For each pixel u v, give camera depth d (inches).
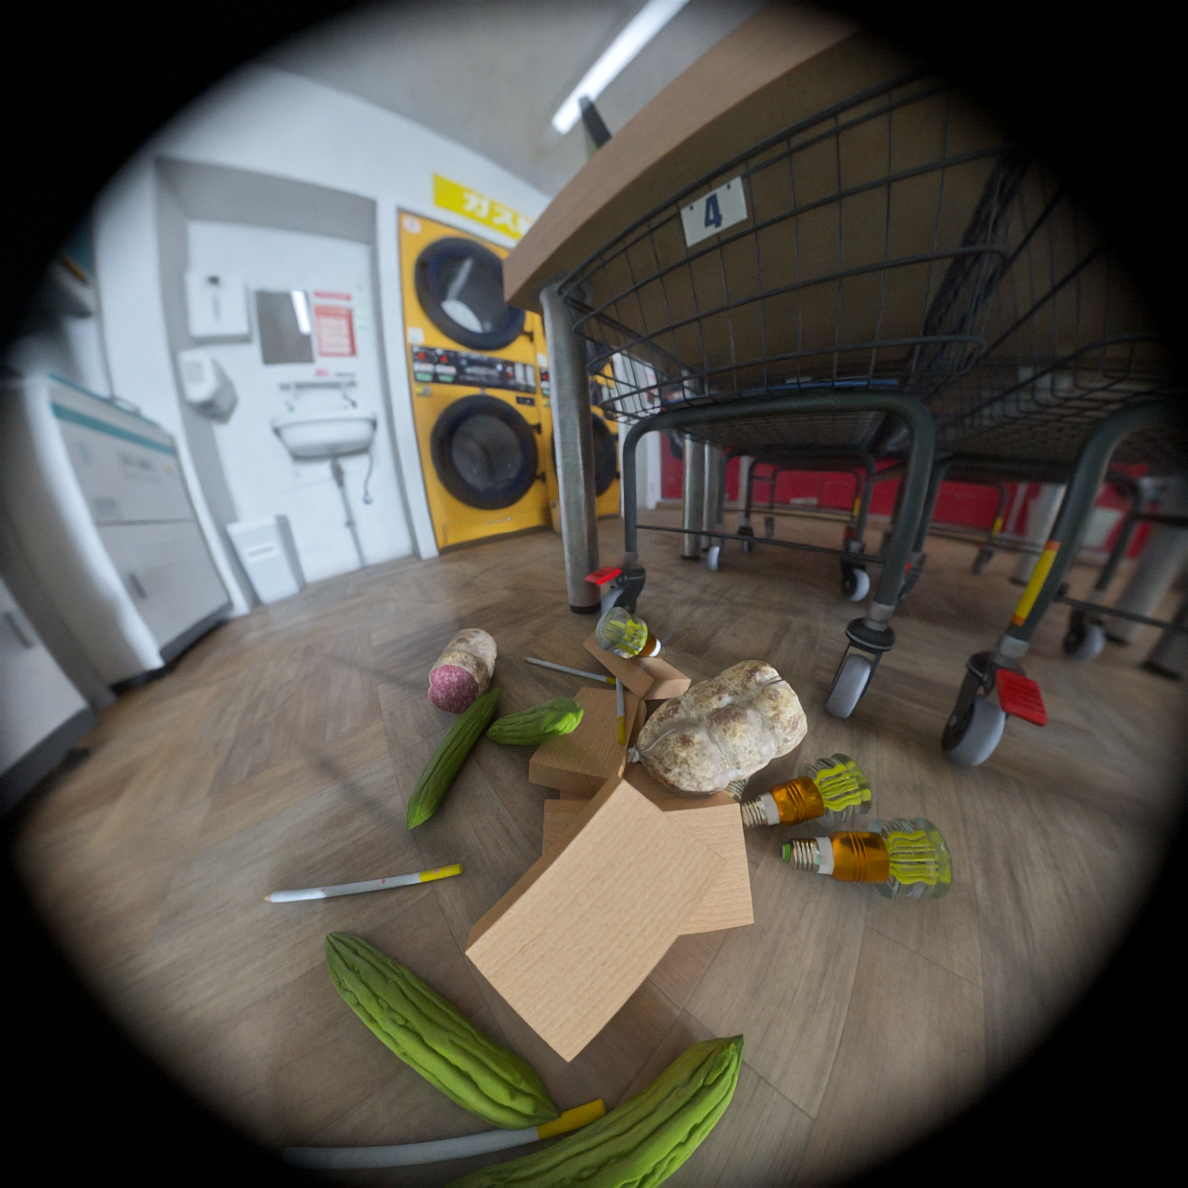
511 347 52.79
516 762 10.87
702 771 6.69
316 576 48.15
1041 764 4.87
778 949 4.08
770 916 4.85
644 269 12.46
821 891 5.02
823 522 78.12
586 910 4.23
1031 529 18.98
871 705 10.96
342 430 36.00
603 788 6.55
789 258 9.74
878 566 32.22
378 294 33.68
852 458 24.98
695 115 3.77
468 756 11.12
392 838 7.36
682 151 5.00
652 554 43.11
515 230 40.92
